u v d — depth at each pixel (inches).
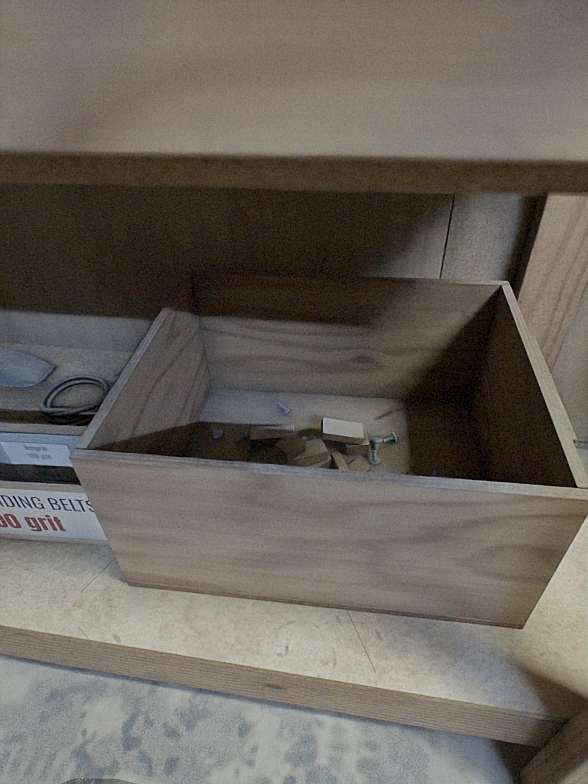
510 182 5.83
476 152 4.98
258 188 29.61
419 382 30.54
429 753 23.43
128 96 5.17
